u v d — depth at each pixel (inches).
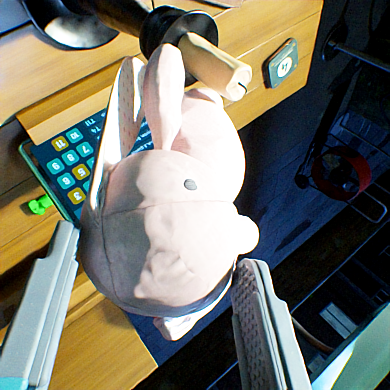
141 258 5.58
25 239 25.27
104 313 23.42
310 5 28.71
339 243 298.81
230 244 6.53
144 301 5.88
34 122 18.20
